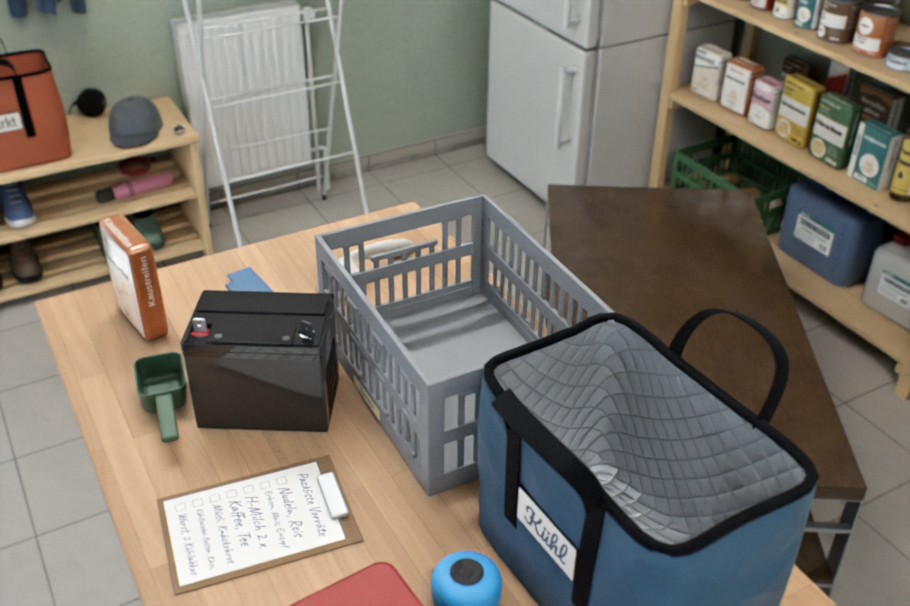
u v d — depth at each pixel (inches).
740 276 100.31
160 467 54.41
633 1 125.04
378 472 54.32
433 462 51.50
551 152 138.78
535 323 65.80
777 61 133.93
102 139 121.30
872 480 101.06
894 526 96.01
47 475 100.10
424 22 146.41
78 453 102.73
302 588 47.86
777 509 38.93
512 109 144.98
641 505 51.92
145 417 57.72
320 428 56.66
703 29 133.59
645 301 96.47
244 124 135.91
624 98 132.74
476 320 65.53
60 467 101.04
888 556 92.95
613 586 39.84
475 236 65.47
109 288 68.49
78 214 122.70
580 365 50.02
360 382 58.82
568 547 42.12
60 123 114.14
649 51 130.70
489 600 45.52
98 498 97.63
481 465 48.32
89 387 59.85
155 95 131.53
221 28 127.40
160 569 48.68
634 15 126.29
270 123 137.82
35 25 119.64
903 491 99.85
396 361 51.79
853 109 110.39
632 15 126.12
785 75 126.73
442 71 152.39
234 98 133.03
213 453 55.36
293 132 140.15
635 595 38.81
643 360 48.71
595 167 136.60
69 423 106.45
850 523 79.24
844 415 109.18
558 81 128.06
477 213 64.52
